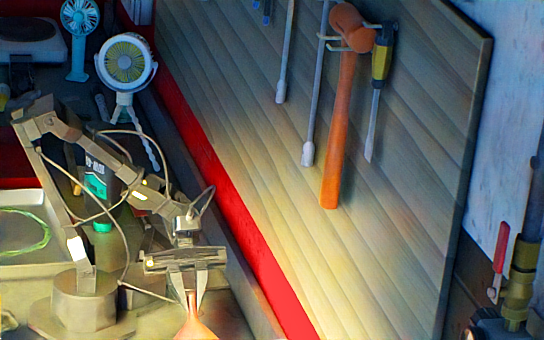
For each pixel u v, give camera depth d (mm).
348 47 2201
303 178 2568
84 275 2827
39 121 2680
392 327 2164
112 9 3987
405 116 2088
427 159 2013
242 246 3050
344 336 2379
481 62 1840
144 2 3850
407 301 2102
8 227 3260
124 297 2937
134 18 3874
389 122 2150
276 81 2712
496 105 1831
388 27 2097
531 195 1632
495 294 1683
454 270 1975
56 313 2875
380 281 2208
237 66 2981
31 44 4139
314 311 2531
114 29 4316
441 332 2018
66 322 2860
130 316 2929
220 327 2932
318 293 2506
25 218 3305
